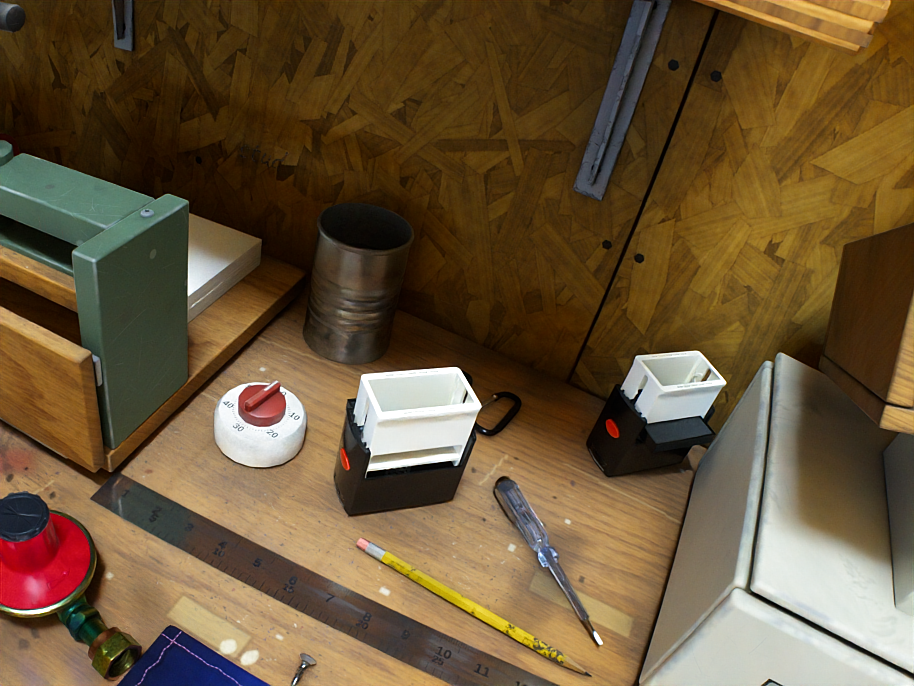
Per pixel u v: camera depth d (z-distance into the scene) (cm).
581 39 45.2
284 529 46.4
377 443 43.3
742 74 40.9
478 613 42.7
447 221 59.1
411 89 53.8
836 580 30.6
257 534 45.9
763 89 40.7
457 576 45.3
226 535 45.4
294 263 70.1
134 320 41.9
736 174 44.8
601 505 51.3
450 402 46.8
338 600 42.9
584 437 56.5
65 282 43.2
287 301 62.5
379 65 53.9
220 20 58.2
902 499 33.5
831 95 38.7
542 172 52.5
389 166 58.8
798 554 31.6
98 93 69.7
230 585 42.8
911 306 23.0
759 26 38.7
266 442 48.4
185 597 41.8
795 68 38.9
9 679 36.2
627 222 51.2
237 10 56.8
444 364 61.0
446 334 64.2
